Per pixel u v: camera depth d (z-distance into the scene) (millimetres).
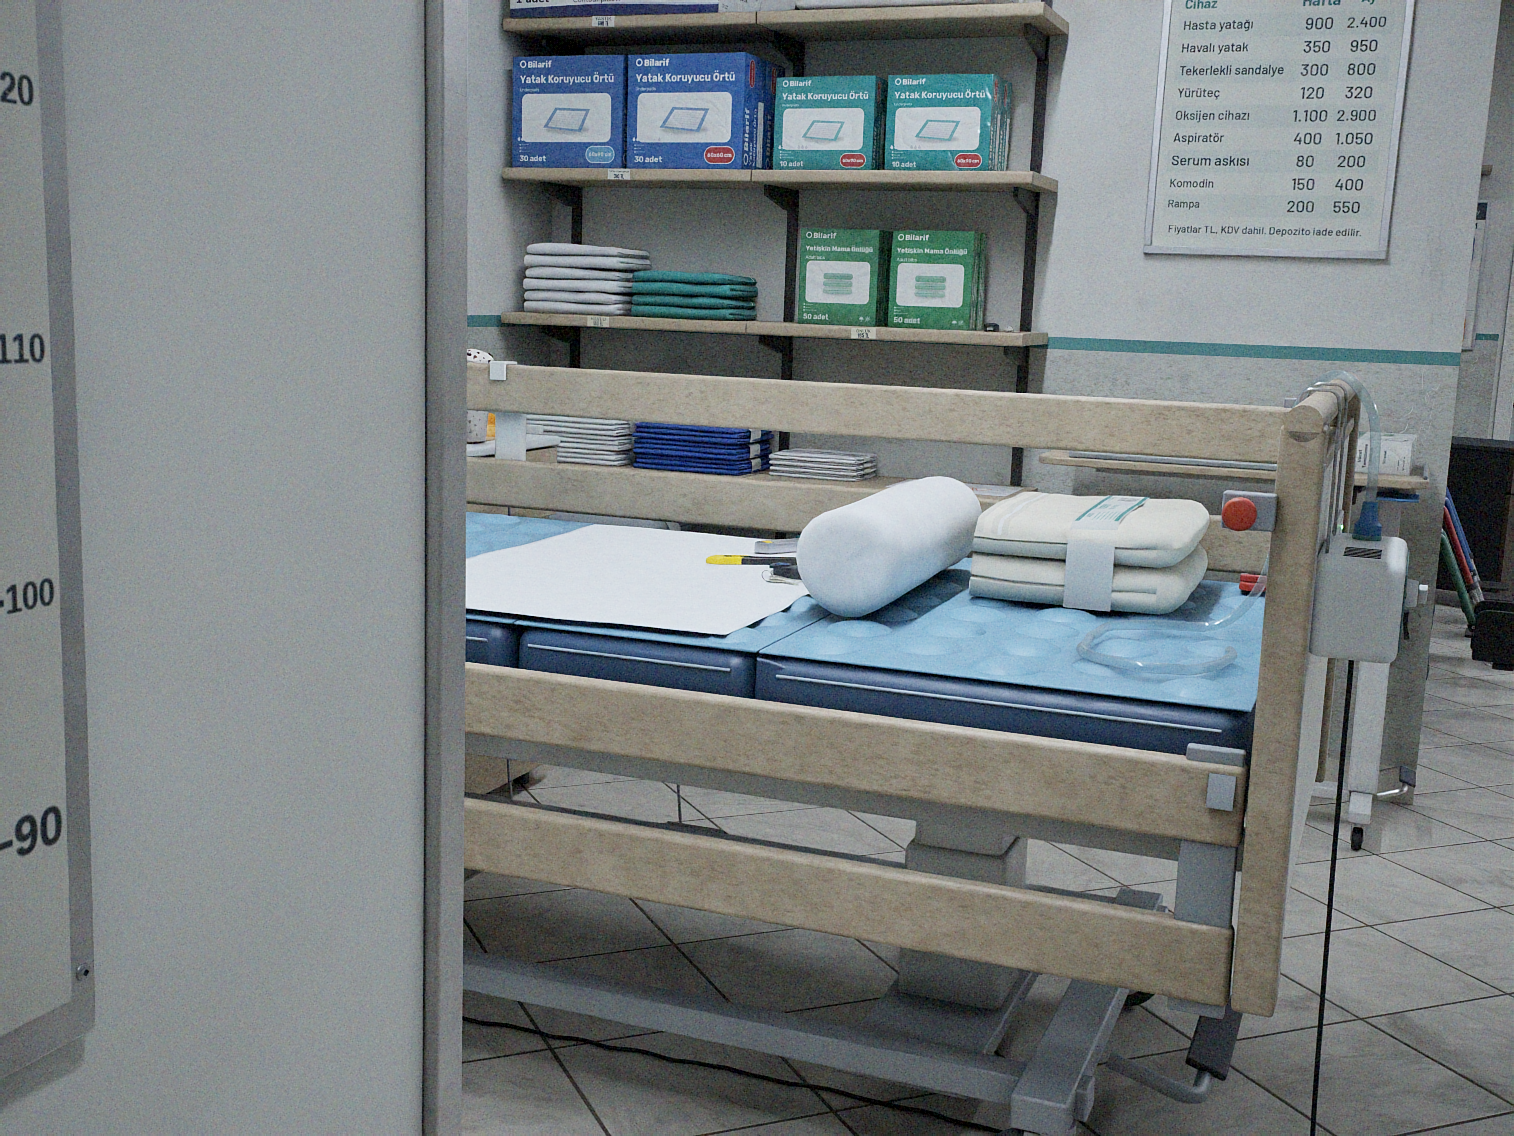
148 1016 798
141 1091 799
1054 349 4078
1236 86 3833
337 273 880
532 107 4191
